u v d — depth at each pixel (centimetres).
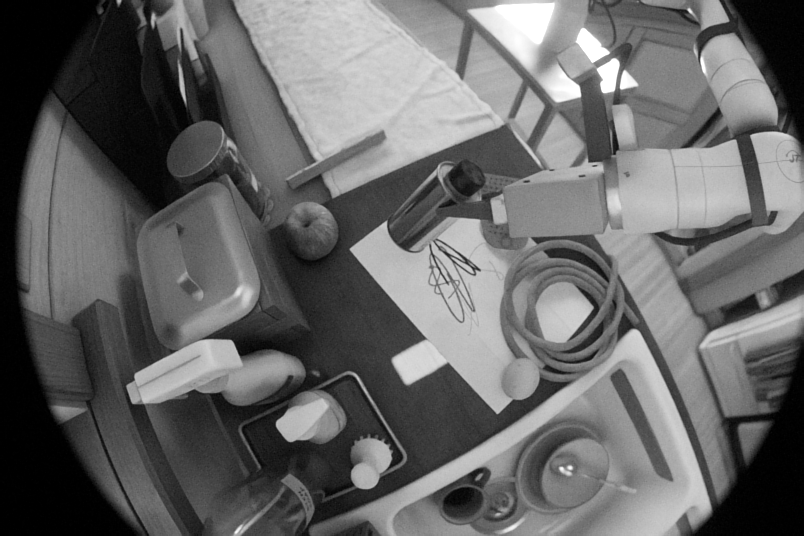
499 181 54.0
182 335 27.8
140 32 43.5
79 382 16.0
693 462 37.7
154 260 29.8
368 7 76.5
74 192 25.6
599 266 50.7
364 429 40.4
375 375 43.5
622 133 27.3
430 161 55.3
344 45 70.0
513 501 54.7
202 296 28.9
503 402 42.9
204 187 33.4
